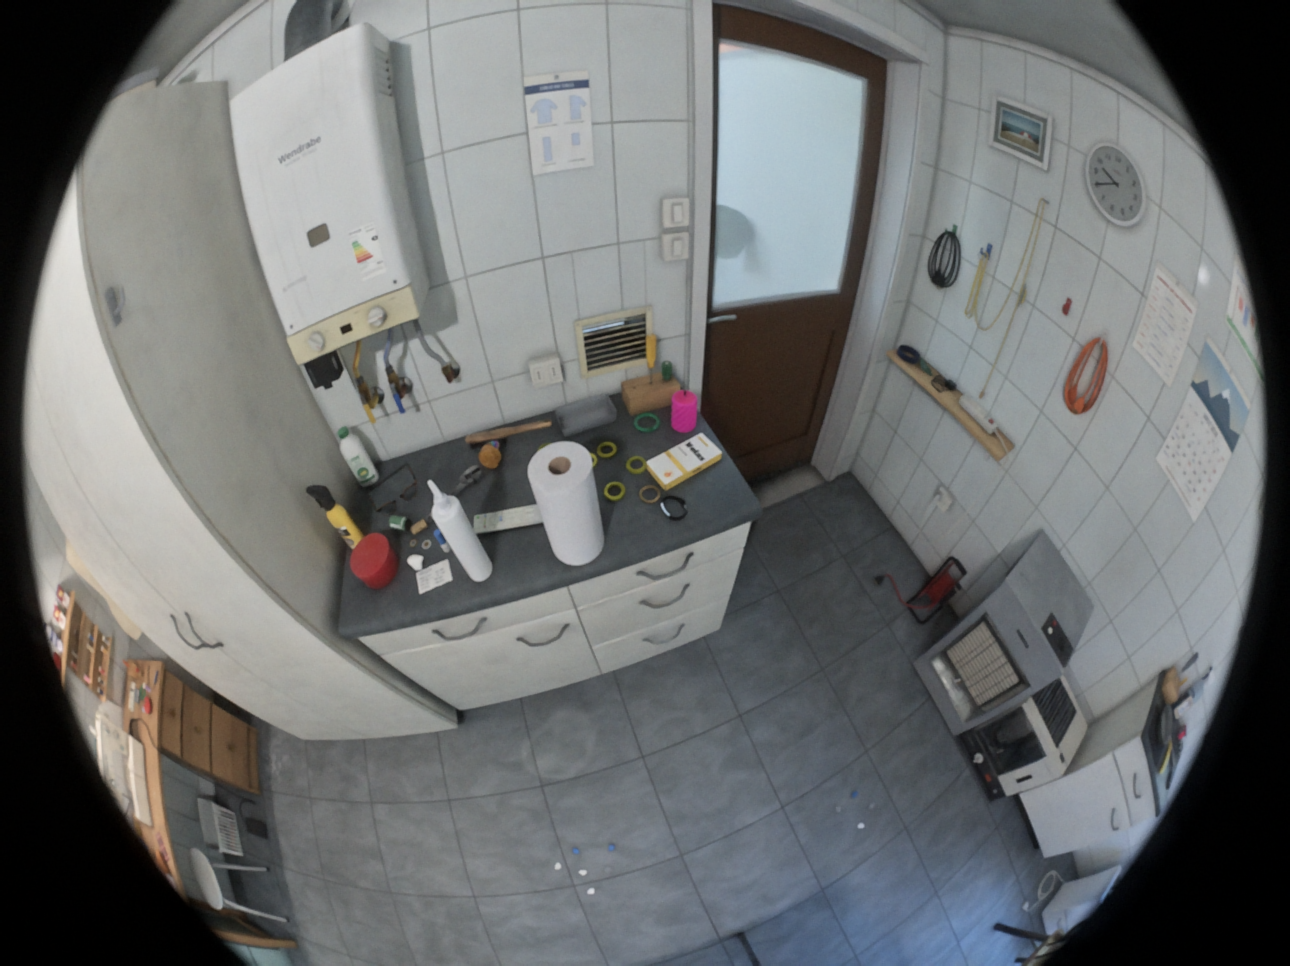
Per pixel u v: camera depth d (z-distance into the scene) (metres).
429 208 0.740
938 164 1.061
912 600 1.573
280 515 0.619
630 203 0.914
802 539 1.902
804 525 1.961
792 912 0.715
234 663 0.572
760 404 1.811
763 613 1.644
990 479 1.240
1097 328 0.624
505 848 0.943
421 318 0.893
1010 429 1.105
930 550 1.646
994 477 1.135
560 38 0.593
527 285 0.956
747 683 1.427
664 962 0.610
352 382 0.904
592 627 1.081
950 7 0.487
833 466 2.080
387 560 0.782
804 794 1.070
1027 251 0.830
